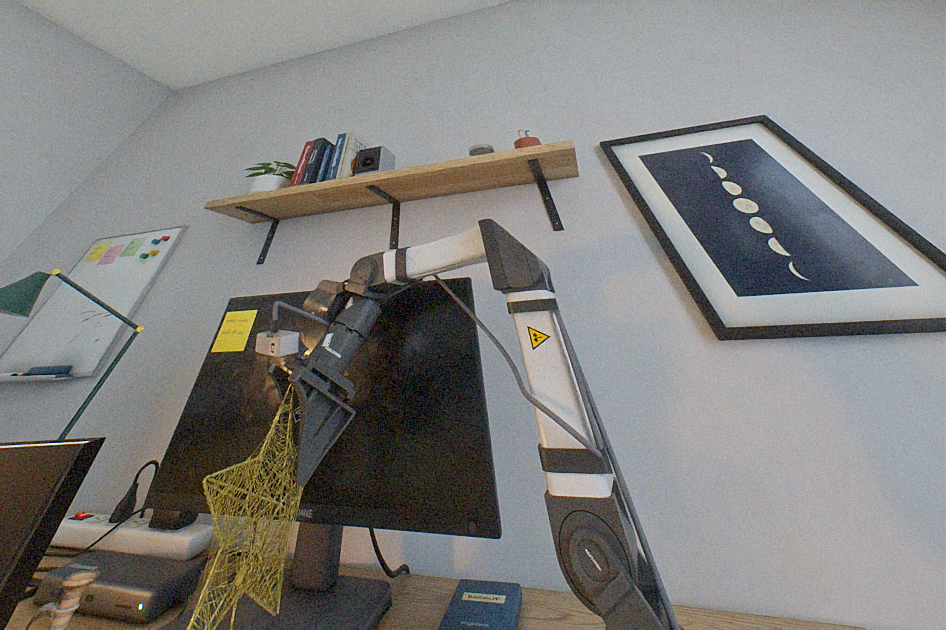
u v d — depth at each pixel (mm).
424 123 1227
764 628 347
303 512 431
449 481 413
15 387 894
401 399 490
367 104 1441
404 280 514
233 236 1079
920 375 471
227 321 668
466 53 1519
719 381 524
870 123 754
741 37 1079
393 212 957
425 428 457
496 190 914
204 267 1016
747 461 460
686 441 489
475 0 1790
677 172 792
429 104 1307
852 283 557
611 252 711
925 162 665
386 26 1915
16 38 1644
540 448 326
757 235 649
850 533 399
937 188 627
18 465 330
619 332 606
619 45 1234
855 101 803
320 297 537
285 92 1771
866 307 532
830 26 1003
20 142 1530
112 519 562
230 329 653
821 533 405
